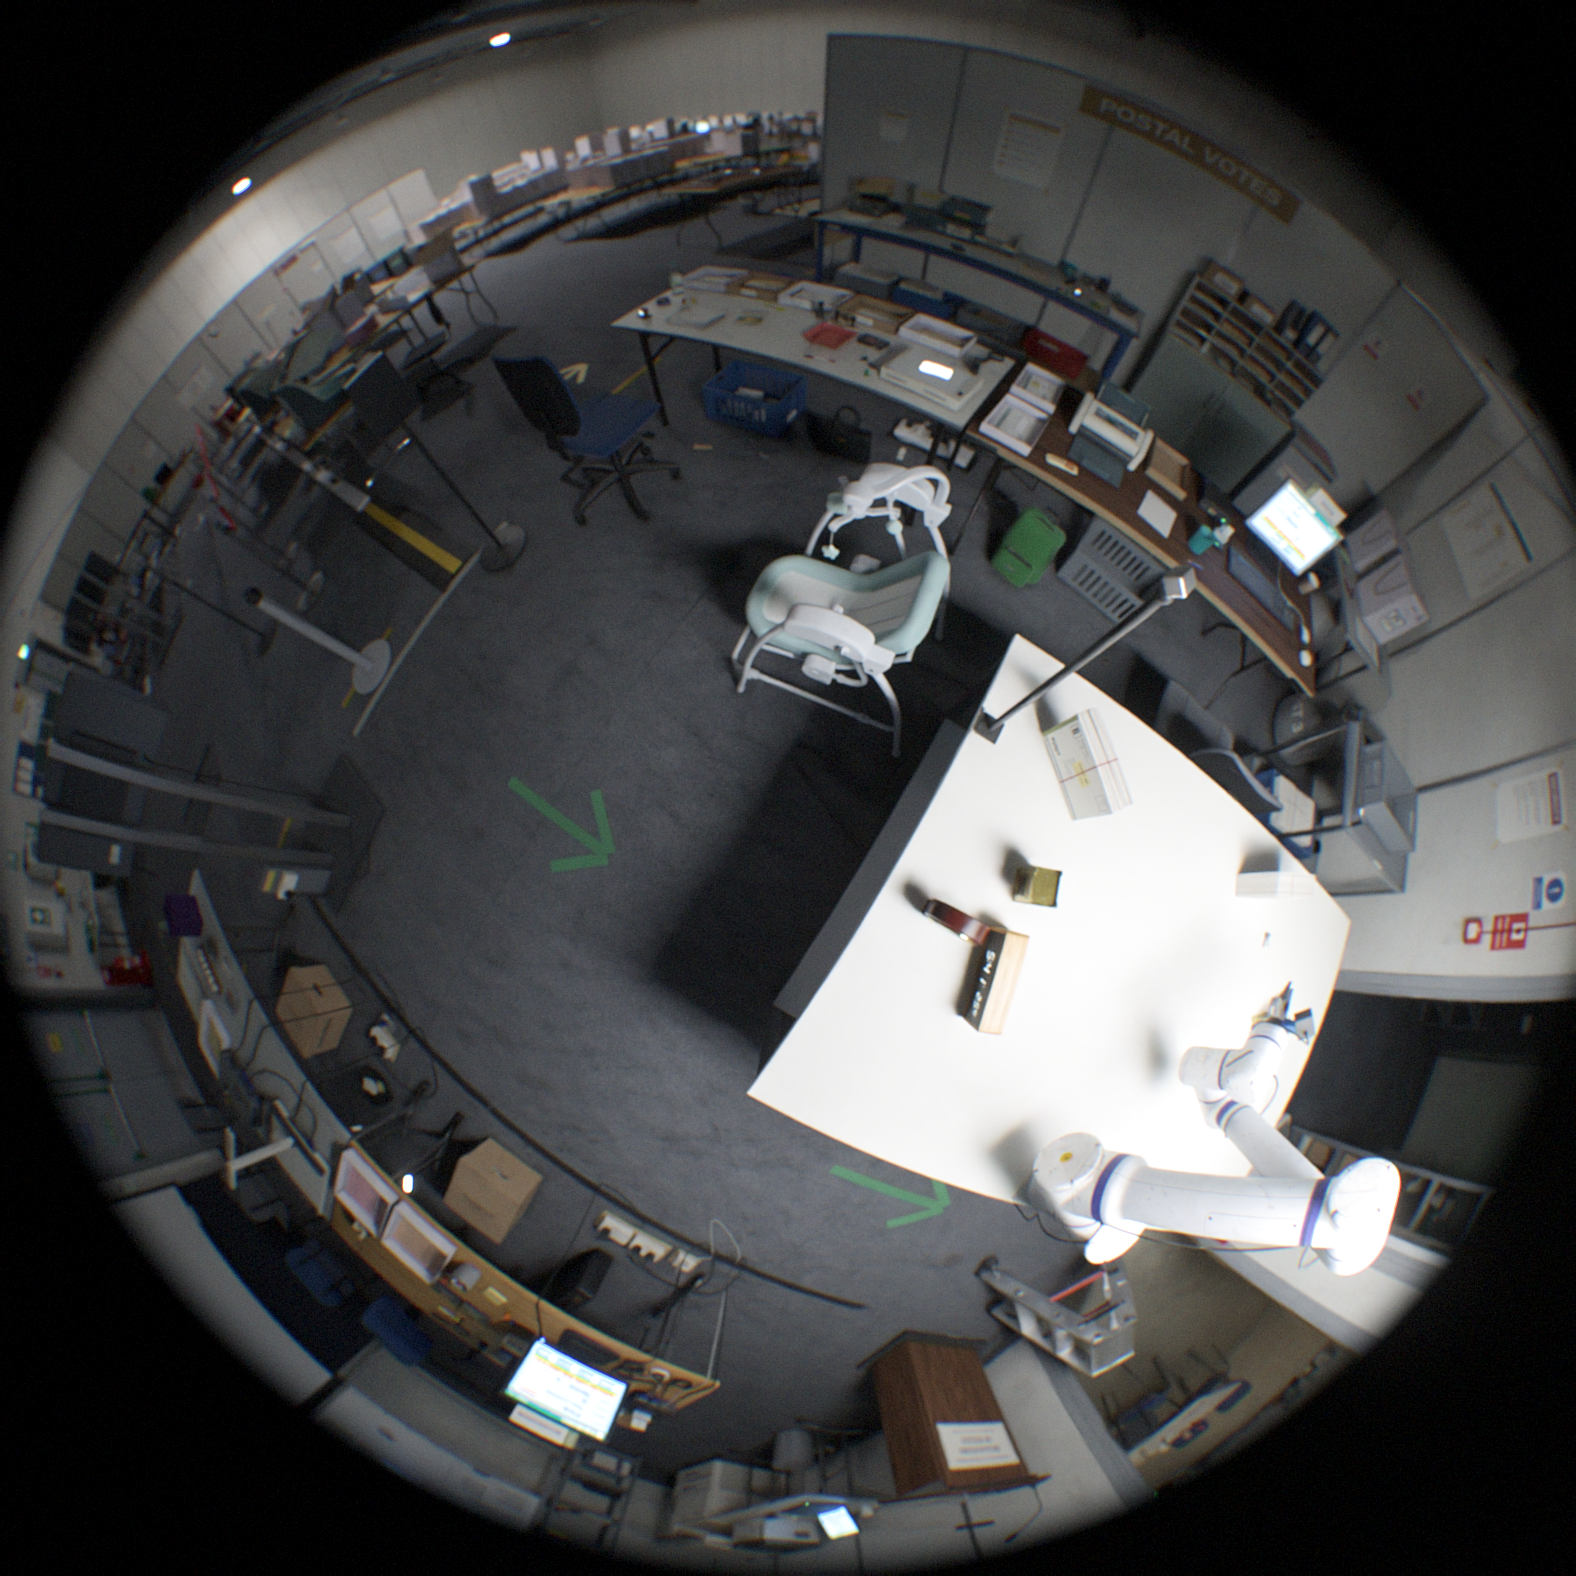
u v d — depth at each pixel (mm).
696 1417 887
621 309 2808
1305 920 932
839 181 1922
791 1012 1449
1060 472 1366
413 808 1809
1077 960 937
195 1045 1230
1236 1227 260
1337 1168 794
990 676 1289
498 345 2765
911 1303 1254
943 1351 1064
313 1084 1386
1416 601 974
